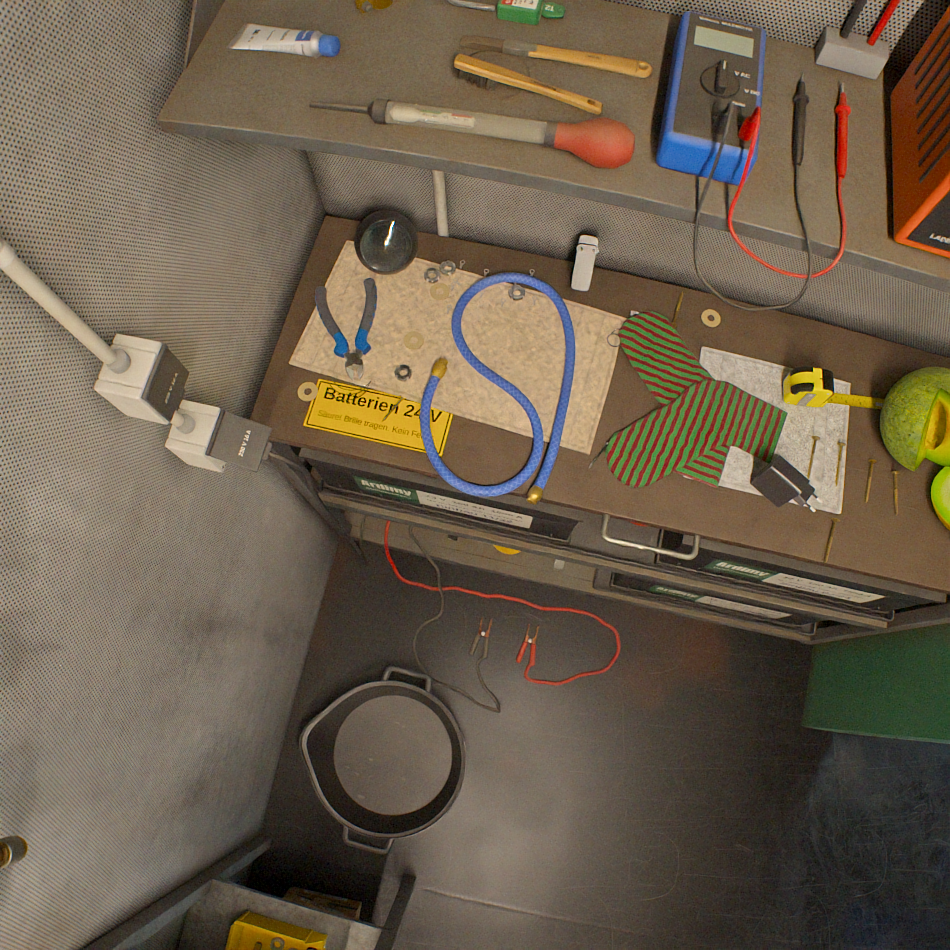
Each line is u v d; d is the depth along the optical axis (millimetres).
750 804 1669
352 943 1219
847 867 1621
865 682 1460
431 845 1646
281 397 1079
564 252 1160
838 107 637
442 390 1077
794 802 1669
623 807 1671
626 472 1039
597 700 1743
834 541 1019
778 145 635
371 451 1055
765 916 1592
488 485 1041
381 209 1158
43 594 660
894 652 1372
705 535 1022
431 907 1605
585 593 1774
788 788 1678
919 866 1617
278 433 1063
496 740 1716
